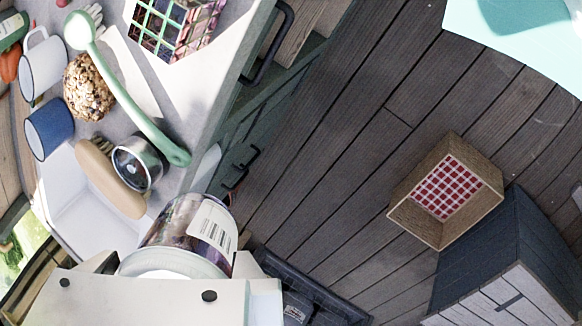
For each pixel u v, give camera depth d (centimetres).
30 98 40.8
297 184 162.8
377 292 183.2
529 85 97.5
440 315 108.4
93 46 34.7
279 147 155.3
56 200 89.0
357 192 151.8
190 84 36.3
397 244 158.9
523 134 107.6
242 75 47.1
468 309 102.2
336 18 103.1
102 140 48.6
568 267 104.2
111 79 36.2
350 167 146.2
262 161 163.6
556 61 27.4
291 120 145.2
